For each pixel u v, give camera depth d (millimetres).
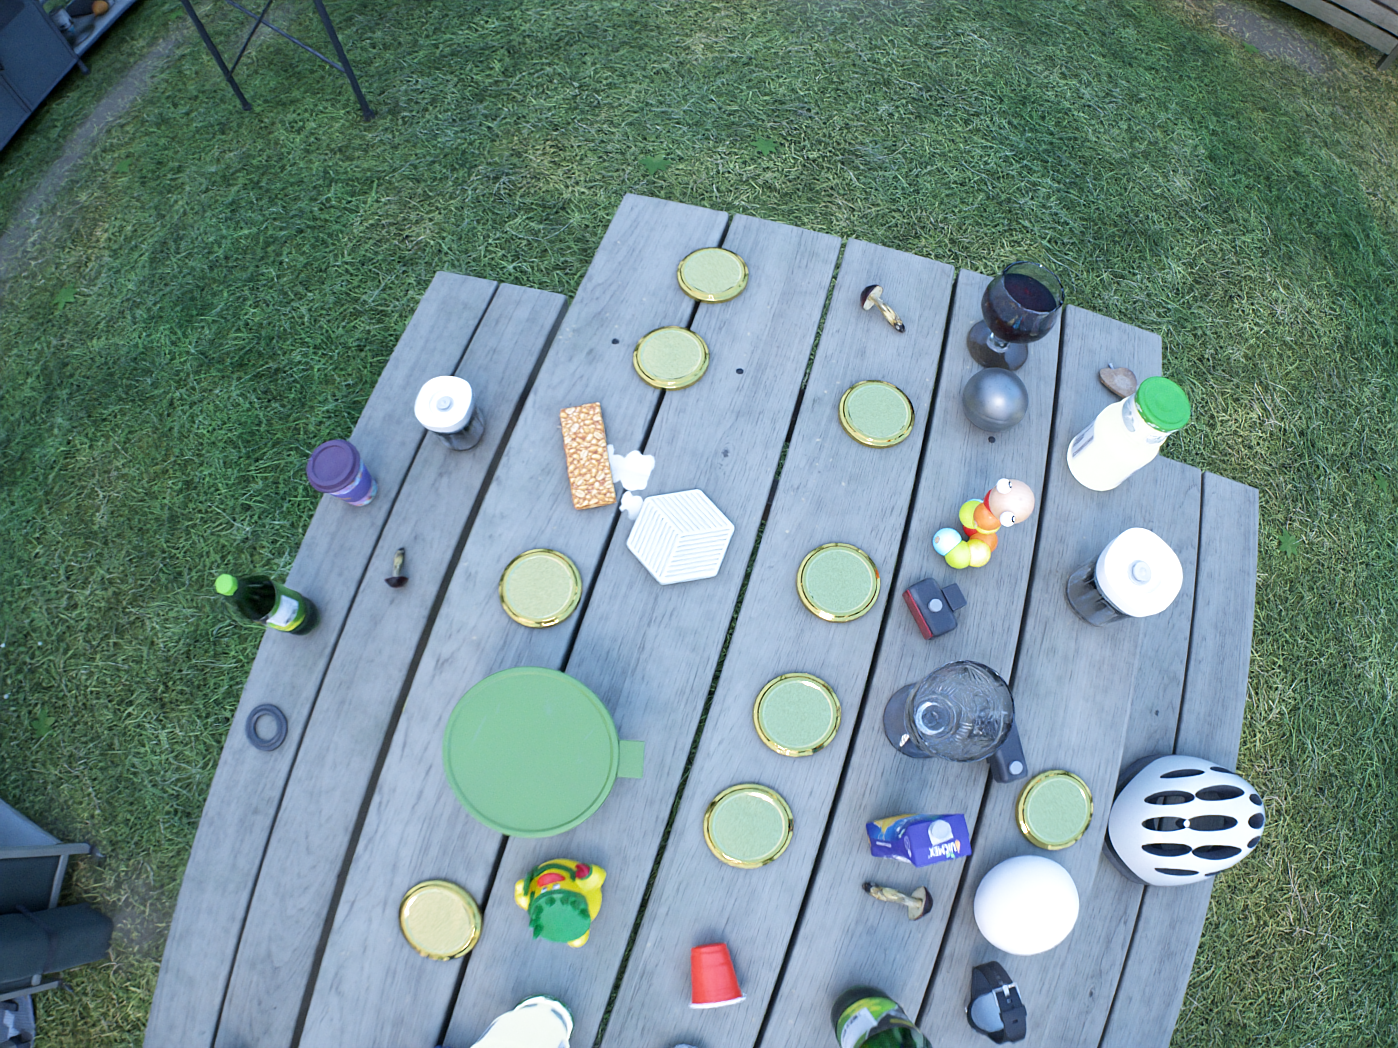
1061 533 788
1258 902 1283
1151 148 1977
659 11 2142
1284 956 1227
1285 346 1743
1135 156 1960
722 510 795
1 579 1497
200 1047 829
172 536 1545
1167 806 855
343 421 1634
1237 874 1308
